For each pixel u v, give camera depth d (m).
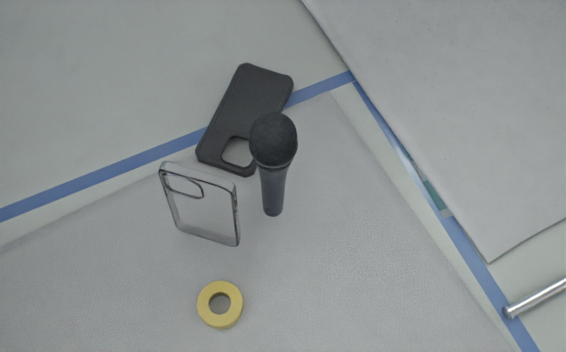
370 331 0.682
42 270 0.708
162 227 0.733
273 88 0.809
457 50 0.847
